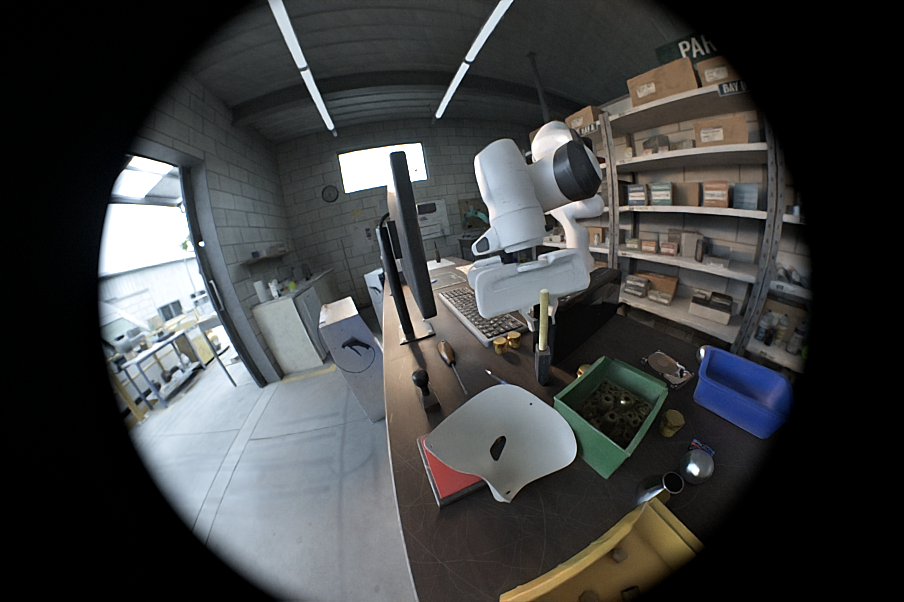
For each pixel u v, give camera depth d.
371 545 0.469
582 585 0.055
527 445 0.214
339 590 0.249
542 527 0.124
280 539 0.383
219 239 1.154
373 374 1.149
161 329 1.364
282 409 1.287
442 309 0.735
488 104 2.712
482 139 3.421
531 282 0.293
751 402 0.088
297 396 1.455
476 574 0.090
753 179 0.385
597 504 0.127
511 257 3.186
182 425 0.823
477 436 0.223
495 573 0.088
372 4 0.669
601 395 0.250
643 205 1.006
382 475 0.828
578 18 0.808
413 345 0.533
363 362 1.098
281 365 1.750
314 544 0.417
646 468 0.138
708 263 0.663
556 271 0.293
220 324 1.359
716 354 0.185
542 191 0.288
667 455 0.137
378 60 1.363
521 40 1.248
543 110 1.757
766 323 0.371
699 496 0.072
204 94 0.608
